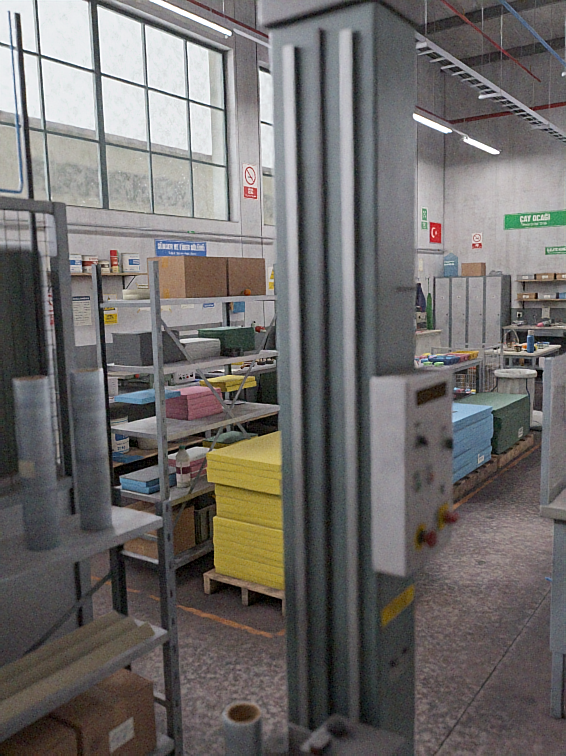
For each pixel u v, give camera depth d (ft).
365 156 4.637
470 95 41.471
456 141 42.305
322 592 5.307
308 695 5.492
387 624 5.170
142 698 7.525
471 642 10.774
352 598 5.107
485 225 41.949
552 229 39.787
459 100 41.883
